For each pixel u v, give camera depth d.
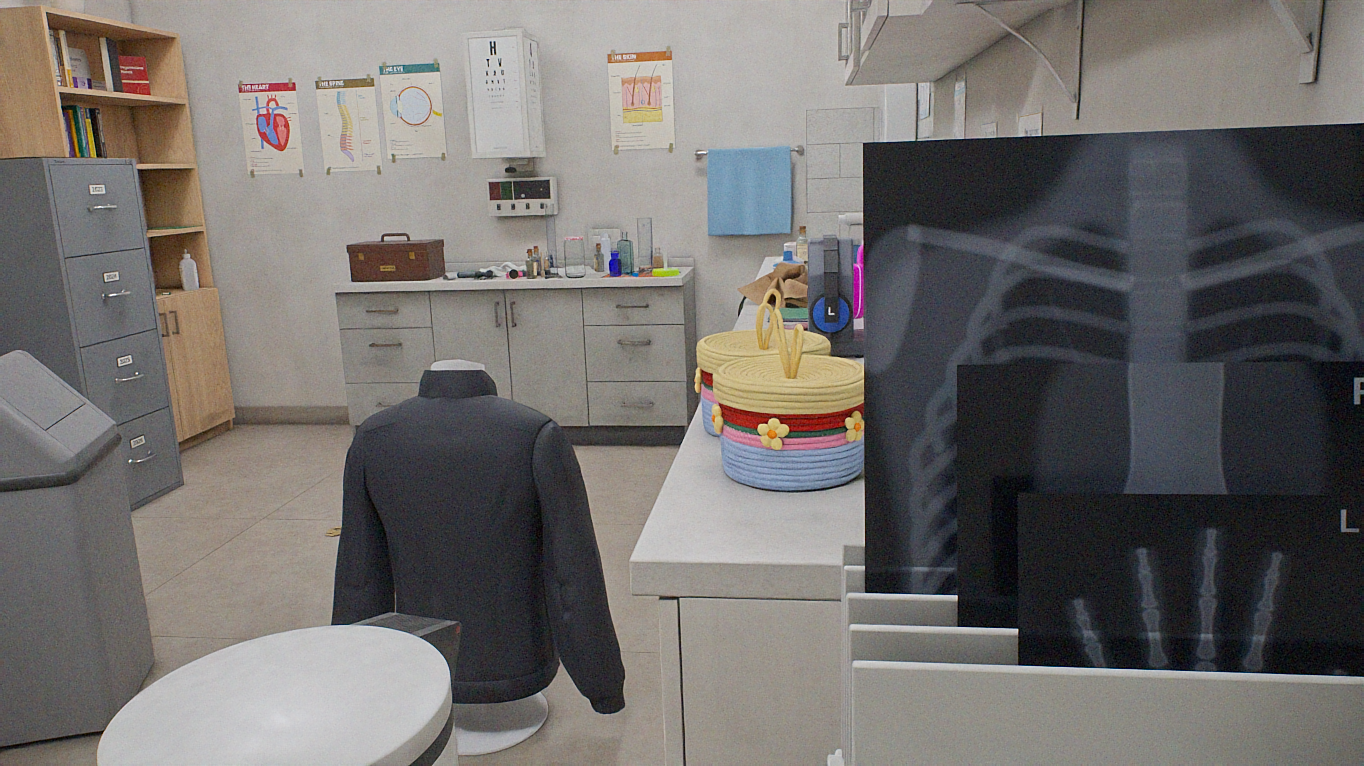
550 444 2.005
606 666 2.066
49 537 2.085
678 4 4.277
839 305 1.638
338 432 4.757
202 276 4.719
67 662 2.145
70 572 2.110
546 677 2.118
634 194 4.482
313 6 4.486
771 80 4.296
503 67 4.108
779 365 1.120
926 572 0.600
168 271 4.737
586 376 4.275
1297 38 0.837
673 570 0.858
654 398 4.247
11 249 3.371
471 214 4.602
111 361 3.602
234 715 0.967
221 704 0.988
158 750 0.917
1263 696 0.467
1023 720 0.485
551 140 4.478
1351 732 0.465
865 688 0.492
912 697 0.490
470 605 2.023
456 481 1.959
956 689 0.486
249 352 4.905
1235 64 0.992
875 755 0.500
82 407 2.299
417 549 2.007
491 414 1.980
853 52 2.723
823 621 0.850
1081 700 0.479
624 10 4.312
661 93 4.366
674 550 0.877
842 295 1.650
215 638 2.652
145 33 4.329
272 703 0.985
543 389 4.304
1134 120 1.300
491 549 1.998
